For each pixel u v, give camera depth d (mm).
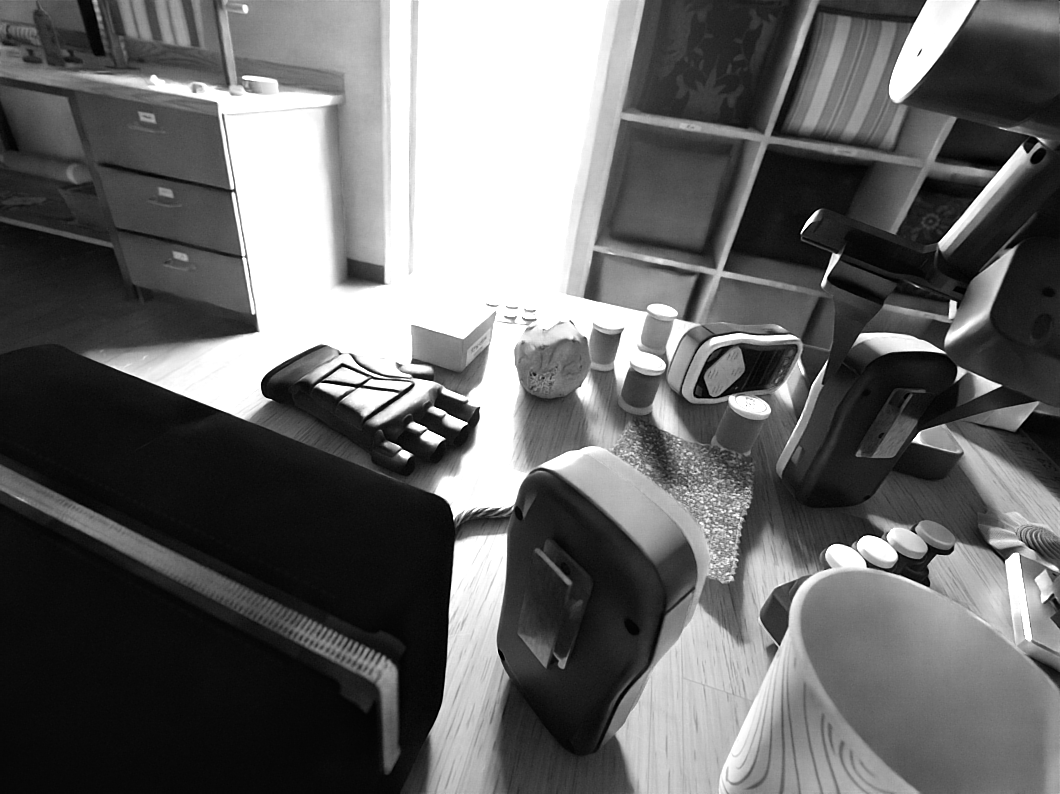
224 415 195
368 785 138
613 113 2124
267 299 2206
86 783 97
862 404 311
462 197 3411
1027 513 392
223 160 1823
